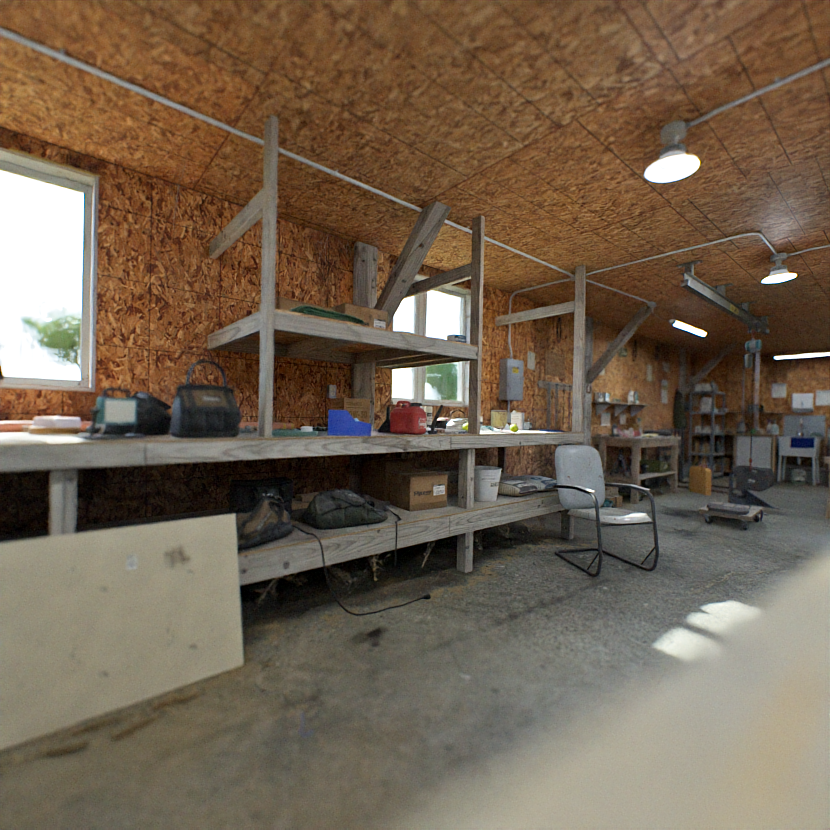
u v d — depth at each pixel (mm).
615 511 3271
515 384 4847
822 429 8139
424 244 3063
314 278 3354
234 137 2247
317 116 2075
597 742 215
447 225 3232
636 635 2232
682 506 5626
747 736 221
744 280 4343
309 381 3341
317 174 2579
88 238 2531
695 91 1868
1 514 2230
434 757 1407
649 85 1839
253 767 1353
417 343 2687
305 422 3325
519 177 2565
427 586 2815
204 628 1827
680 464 7774
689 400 8789
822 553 3711
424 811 1214
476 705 1665
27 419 2289
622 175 2521
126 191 2556
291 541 2206
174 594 1785
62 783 1281
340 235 3454
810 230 3190
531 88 1871
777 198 2745
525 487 3573
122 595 1676
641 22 1549
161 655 1713
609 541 3941
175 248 2728
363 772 1342
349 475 3581
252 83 1875
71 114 2098
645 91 1873
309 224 3264
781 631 334
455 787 1295
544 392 5425
